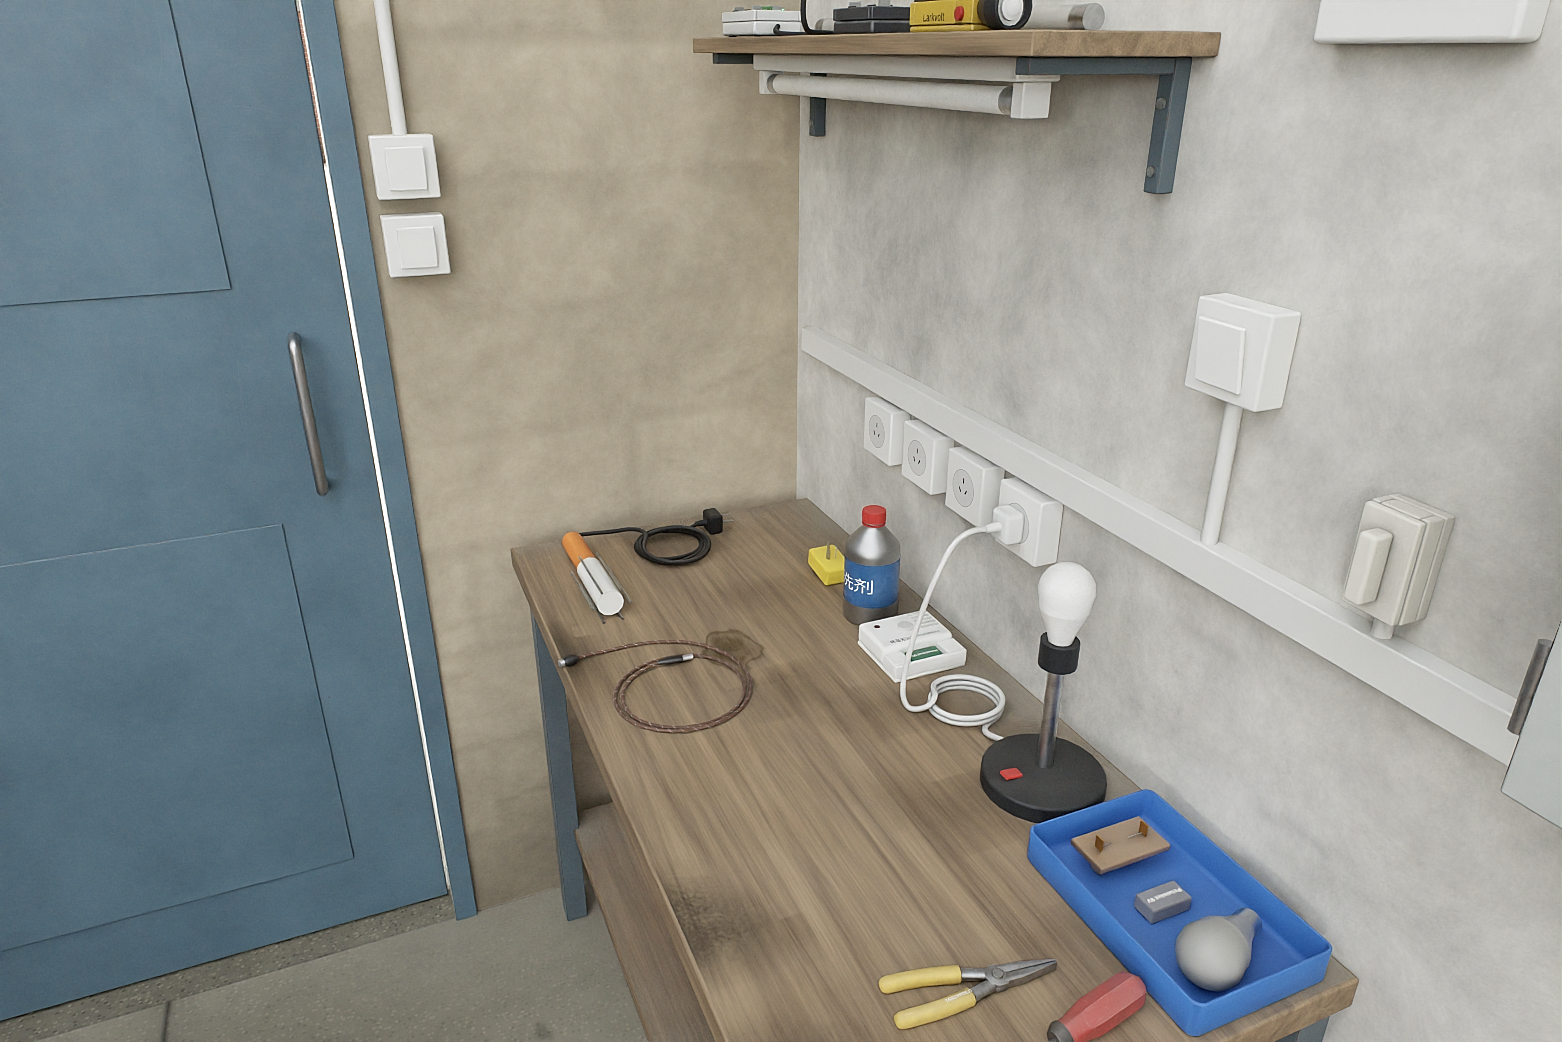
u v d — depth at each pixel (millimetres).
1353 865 922
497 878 2046
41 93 1349
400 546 1700
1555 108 676
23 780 1667
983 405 1346
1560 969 764
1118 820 1111
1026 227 1204
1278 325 870
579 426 1758
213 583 1669
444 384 1641
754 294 1794
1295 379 895
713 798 1156
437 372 1630
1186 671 1078
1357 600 803
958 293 1357
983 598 1422
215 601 1681
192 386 1553
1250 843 1033
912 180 1417
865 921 994
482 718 1896
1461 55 725
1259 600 940
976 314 1327
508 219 1585
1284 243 883
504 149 1545
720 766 1208
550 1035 1797
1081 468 1178
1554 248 690
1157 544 1051
